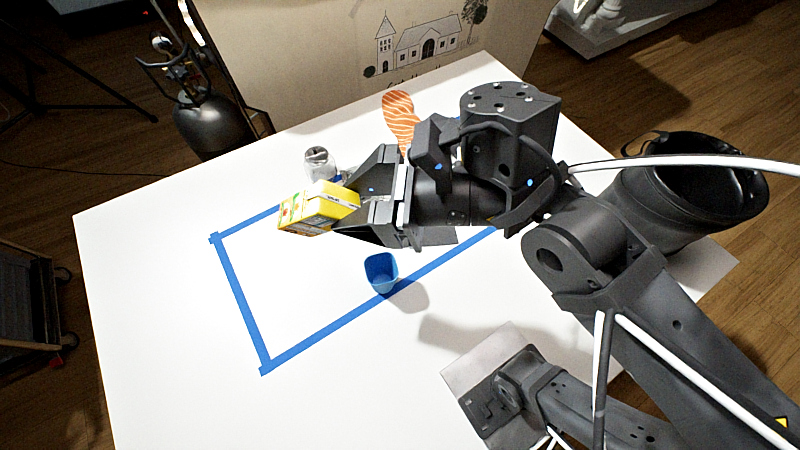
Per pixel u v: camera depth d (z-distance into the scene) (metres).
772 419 0.166
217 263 0.679
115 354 0.588
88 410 1.138
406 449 0.532
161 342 0.600
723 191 0.589
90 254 0.680
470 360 0.593
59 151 1.692
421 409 0.560
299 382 0.575
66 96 1.891
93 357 1.221
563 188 0.262
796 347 1.318
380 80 1.125
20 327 1.071
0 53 2.060
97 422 1.122
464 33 1.163
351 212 0.321
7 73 1.971
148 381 0.569
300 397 0.564
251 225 0.725
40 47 1.392
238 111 0.994
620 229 0.224
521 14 1.246
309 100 1.033
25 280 1.163
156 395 0.559
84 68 2.015
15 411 1.130
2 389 1.161
